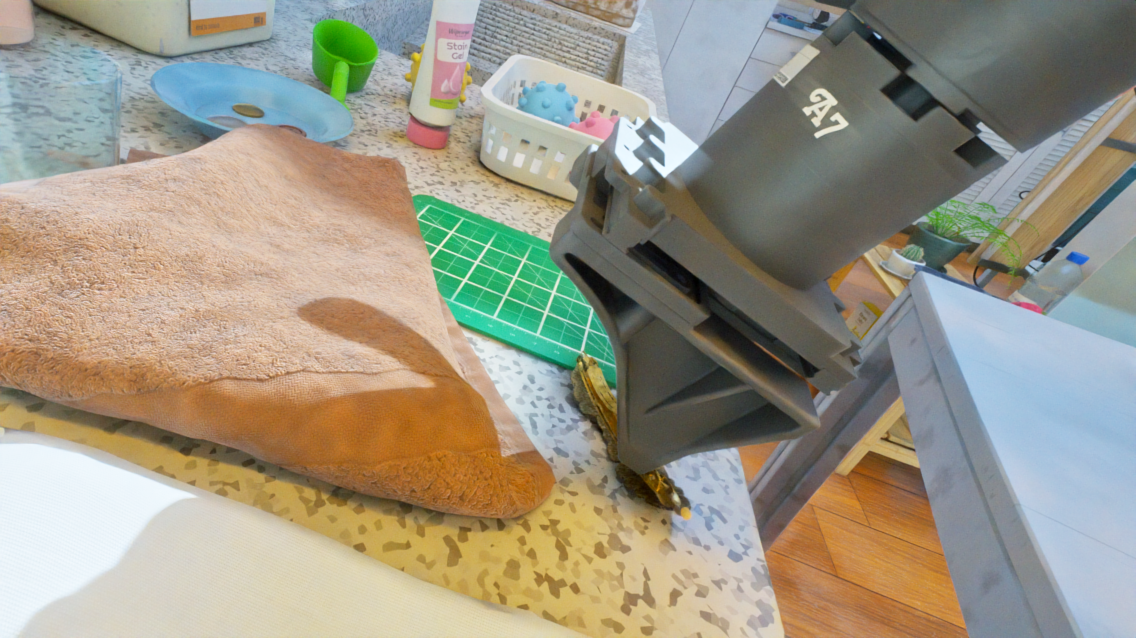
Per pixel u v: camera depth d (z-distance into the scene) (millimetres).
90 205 252
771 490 687
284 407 213
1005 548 330
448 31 483
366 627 181
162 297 238
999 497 344
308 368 224
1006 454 366
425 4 1202
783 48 3534
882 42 177
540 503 242
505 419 273
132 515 191
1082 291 1742
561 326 354
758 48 3552
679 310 188
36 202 245
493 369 309
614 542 244
